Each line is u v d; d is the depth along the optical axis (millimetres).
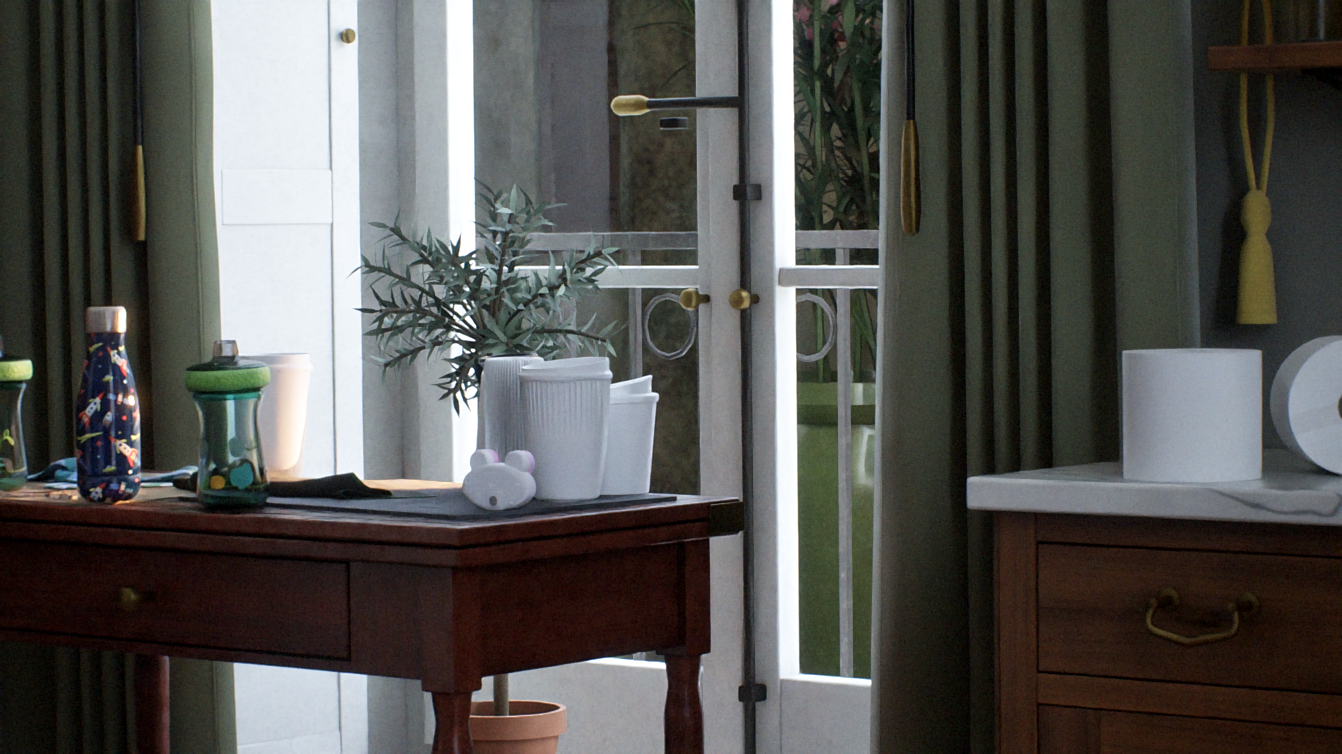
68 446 4663
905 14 3802
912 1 3800
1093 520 3304
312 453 4728
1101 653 3304
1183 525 3247
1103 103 3735
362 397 4882
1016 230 3778
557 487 3600
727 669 4546
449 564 3378
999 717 3376
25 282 4698
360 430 4788
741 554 4526
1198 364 3242
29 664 4732
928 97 3818
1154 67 3660
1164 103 3665
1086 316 3734
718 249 4527
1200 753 3245
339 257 4753
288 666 3546
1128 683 3288
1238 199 3767
